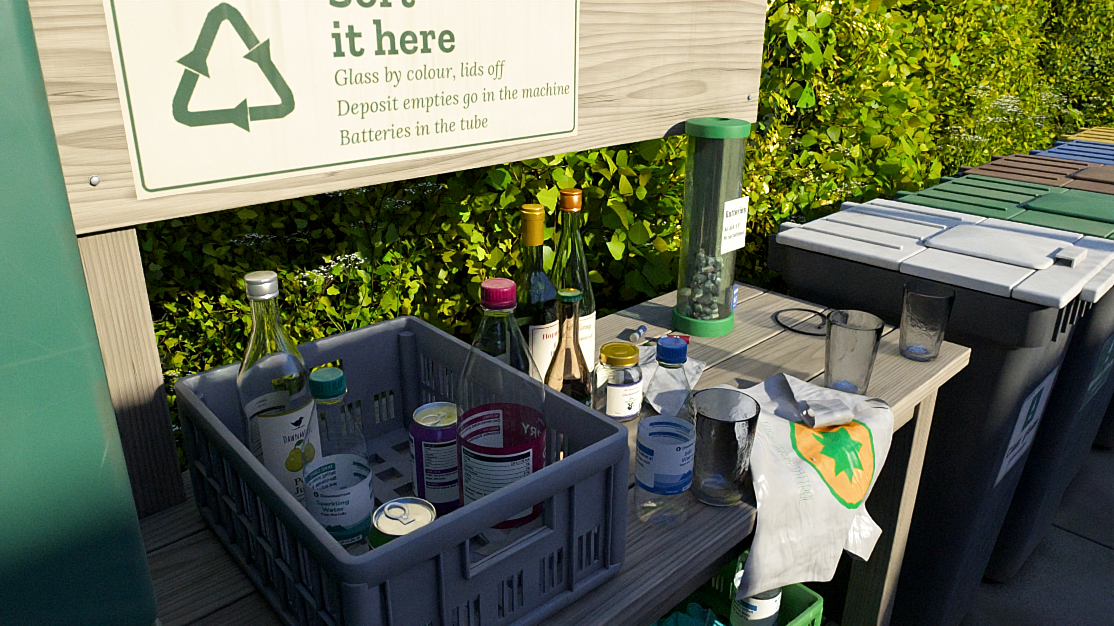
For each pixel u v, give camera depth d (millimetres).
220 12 779
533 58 1075
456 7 969
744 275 2775
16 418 148
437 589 630
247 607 753
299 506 625
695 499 926
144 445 862
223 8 780
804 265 1576
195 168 802
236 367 869
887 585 1464
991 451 1437
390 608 591
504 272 2202
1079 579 2047
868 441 1079
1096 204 1790
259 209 1953
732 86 1415
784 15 2282
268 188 862
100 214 751
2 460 148
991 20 3618
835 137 2549
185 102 778
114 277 795
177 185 794
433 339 970
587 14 1124
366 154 935
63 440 155
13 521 152
